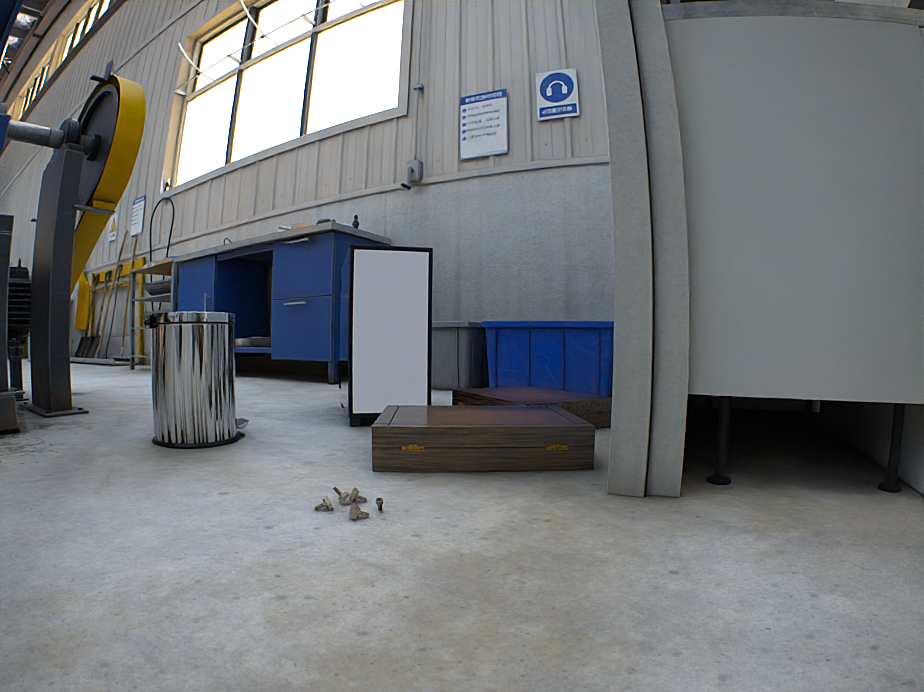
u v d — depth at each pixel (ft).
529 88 8.192
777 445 3.271
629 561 1.556
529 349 6.923
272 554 1.577
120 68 16.401
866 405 2.769
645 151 2.157
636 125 2.162
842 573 1.232
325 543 1.713
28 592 1.010
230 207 12.124
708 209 2.253
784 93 1.982
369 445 3.483
